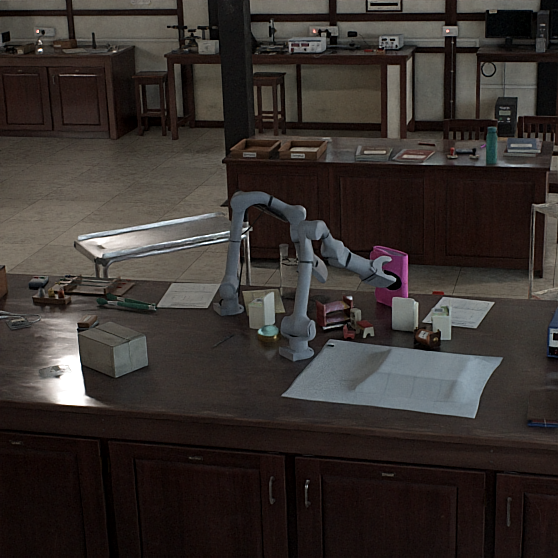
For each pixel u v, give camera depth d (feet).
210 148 37.980
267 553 12.956
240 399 12.912
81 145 39.047
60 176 35.098
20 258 27.651
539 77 37.939
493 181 24.626
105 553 13.477
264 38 39.741
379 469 12.287
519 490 11.985
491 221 24.900
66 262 27.247
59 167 36.191
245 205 14.917
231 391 13.118
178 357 14.090
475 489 12.099
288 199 25.813
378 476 12.317
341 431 12.226
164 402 12.904
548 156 25.043
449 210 25.038
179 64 40.747
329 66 39.390
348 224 25.675
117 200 32.291
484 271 25.664
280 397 12.926
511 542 12.201
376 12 38.576
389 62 36.831
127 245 18.219
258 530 12.894
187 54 38.249
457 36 38.215
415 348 14.108
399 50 37.525
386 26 38.648
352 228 25.684
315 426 12.279
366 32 38.866
